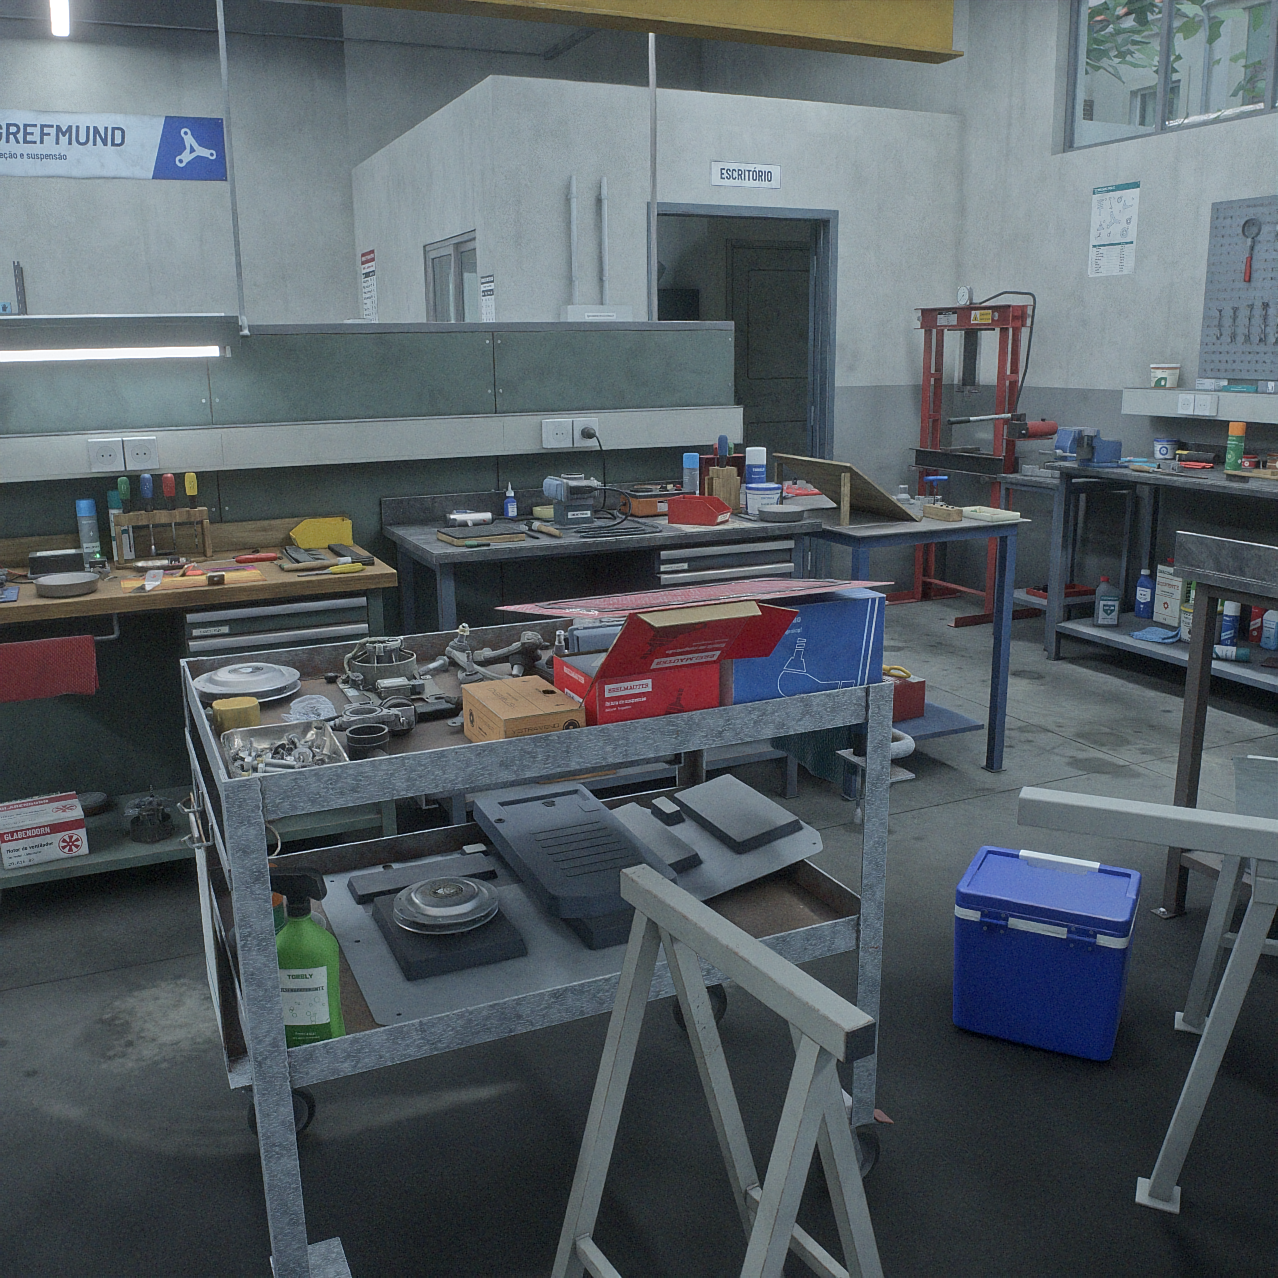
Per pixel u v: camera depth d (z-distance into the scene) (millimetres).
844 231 6359
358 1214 2008
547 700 1645
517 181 5590
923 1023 2563
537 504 3854
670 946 1539
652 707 1661
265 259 8098
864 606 1767
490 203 5631
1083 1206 1997
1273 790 2062
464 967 1827
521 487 3837
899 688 4019
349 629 3125
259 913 1473
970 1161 2119
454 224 6177
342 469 3592
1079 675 5241
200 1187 2074
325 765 1475
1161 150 5371
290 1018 1573
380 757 1502
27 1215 2001
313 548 3475
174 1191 2064
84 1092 2347
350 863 2188
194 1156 2157
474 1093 2342
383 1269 1884
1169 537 5591
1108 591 5334
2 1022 2598
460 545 3233
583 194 5733
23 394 3195
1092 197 5771
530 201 5635
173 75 7624
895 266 6535
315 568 3136
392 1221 1991
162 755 3550
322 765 1595
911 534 3720
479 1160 2144
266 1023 1507
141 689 3485
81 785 3472
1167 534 5599
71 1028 2575
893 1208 2006
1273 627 4915
